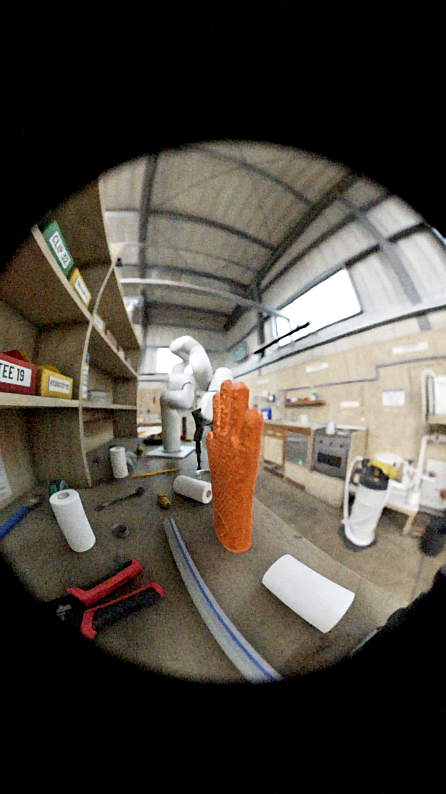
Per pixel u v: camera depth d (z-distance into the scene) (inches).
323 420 81.27
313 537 37.11
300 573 3.87
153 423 183.89
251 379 159.12
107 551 5.24
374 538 26.59
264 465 105.47
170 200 45.19
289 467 80.23
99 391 20.16
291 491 70.91
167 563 5.77
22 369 3.72
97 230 5.30
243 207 60.57
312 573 3.77
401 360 38.60
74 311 8.56
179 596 3.79
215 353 242.19
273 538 8.18
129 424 42.19
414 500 22.70
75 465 11.00
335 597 2.26
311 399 86.38
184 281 147.84
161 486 15.40
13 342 4.48
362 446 53.99
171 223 69.38
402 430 40.06
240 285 161.30
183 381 28.98
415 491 23.68
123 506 10.39
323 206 40.21
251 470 6.49
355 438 49.15
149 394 193.43
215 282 156.48
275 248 105.36
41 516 4.75
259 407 145.23
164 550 6.74
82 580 2.55
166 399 27.60
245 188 41.20
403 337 35.83
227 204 57.11
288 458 80.12
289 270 100.93
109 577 3.20
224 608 3.38
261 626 2.37
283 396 114.07
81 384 11.68
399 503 27.20
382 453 44.16
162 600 3.35
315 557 5.86
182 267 126.61
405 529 21.94
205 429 229.89
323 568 4.91
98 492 11.40
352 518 32.25
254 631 2.16
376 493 27.06
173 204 50.15
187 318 219.30
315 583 3.18
